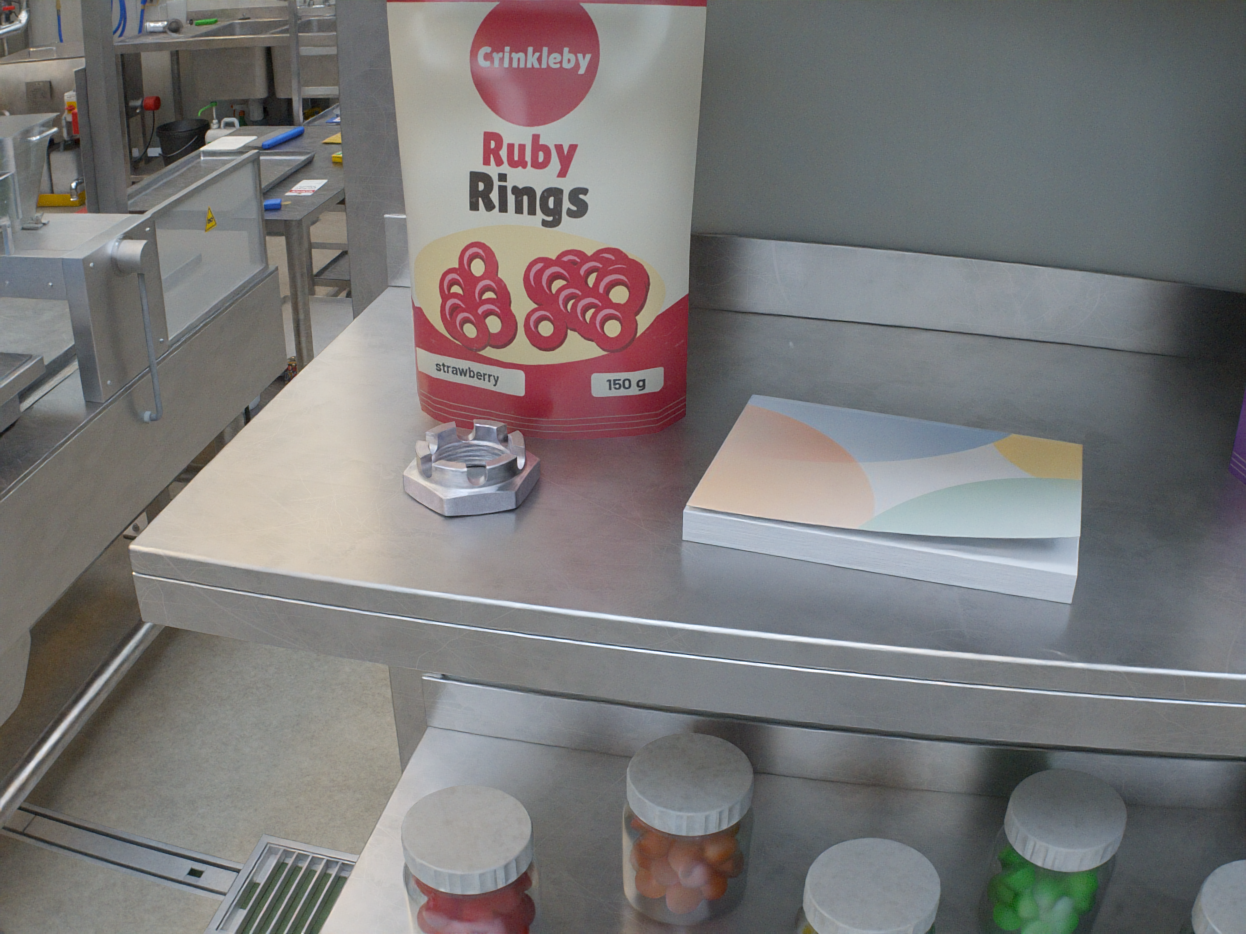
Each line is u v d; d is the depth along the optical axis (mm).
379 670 2970
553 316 514
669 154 493
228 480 503
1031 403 567
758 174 633
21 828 2413
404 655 449
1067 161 594
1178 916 657
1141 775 735
